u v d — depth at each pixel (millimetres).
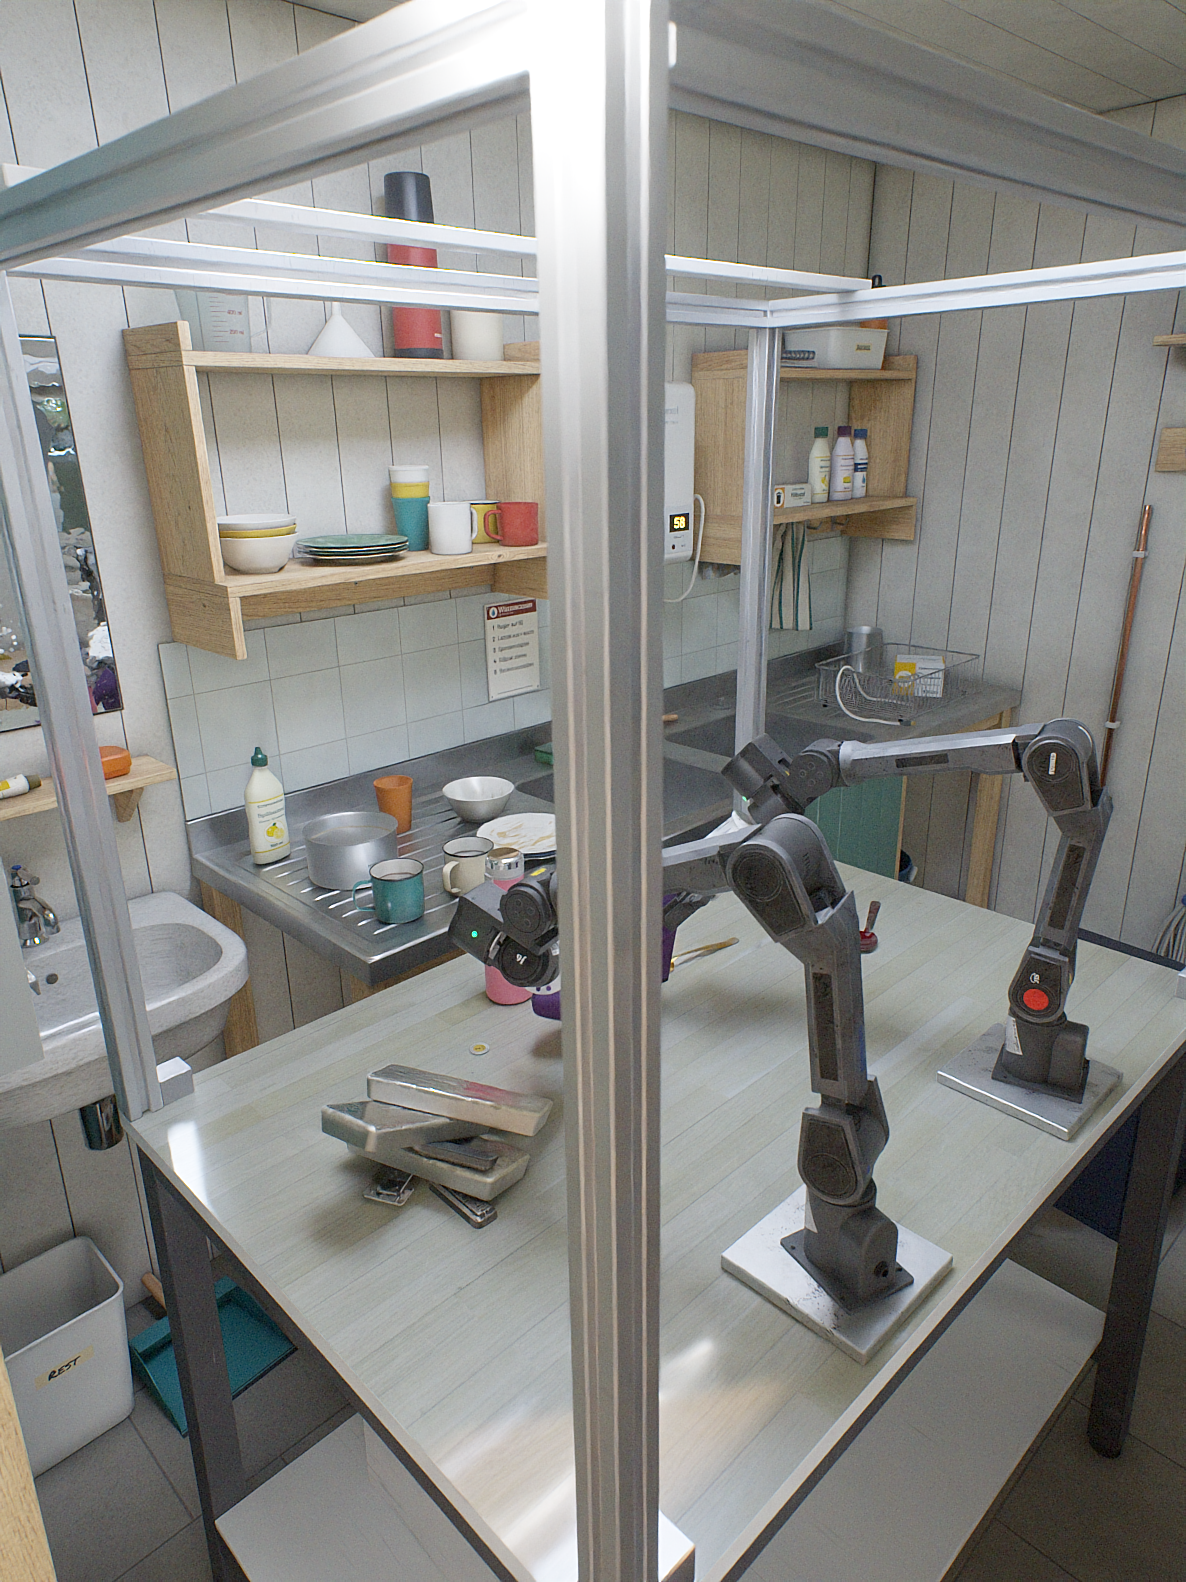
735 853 898
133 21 1610
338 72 509
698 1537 786
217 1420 1429
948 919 1713
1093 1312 1768
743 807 2021
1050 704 2964
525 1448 854
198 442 1613
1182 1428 1834
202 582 1712
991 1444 1549
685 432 2366
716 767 2401
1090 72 2229
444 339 2104
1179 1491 1731
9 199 826
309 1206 1116
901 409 3009
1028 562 2911
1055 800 1141
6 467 1008
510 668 2407
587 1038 569
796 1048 1373
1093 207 752
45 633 1065
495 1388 905
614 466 451
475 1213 1084
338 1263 1041
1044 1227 2269
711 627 2897
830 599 3280
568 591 484
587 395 444
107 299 1665
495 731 2426
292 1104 1281
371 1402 912
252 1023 2078
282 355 1675
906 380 2978
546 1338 952
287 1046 1399
